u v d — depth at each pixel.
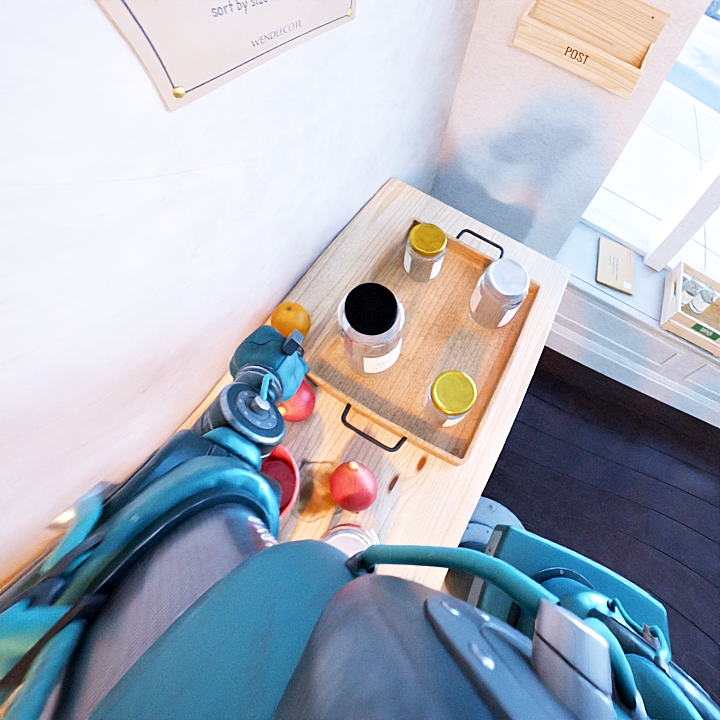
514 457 1.317
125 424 0.390
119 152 0.257
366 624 0.052
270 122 0.418
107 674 0.112
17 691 0.137
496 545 0.501
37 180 0.231
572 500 1.250
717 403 1.469
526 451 1.341
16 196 0.229
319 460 0.508
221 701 0.075
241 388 0.298
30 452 0.327
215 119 0.330
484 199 1.258
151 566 0.141
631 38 0.741
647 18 0.696
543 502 1.226
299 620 0.083
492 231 0.881
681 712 0.254
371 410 0.576
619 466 1.369
